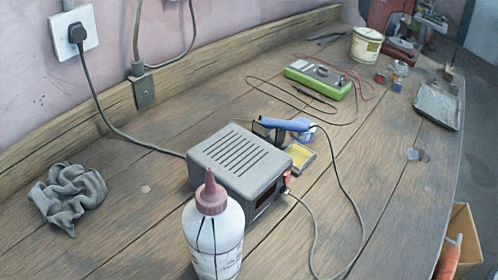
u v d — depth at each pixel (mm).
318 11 1068
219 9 732
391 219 445
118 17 514
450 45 4129
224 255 284
